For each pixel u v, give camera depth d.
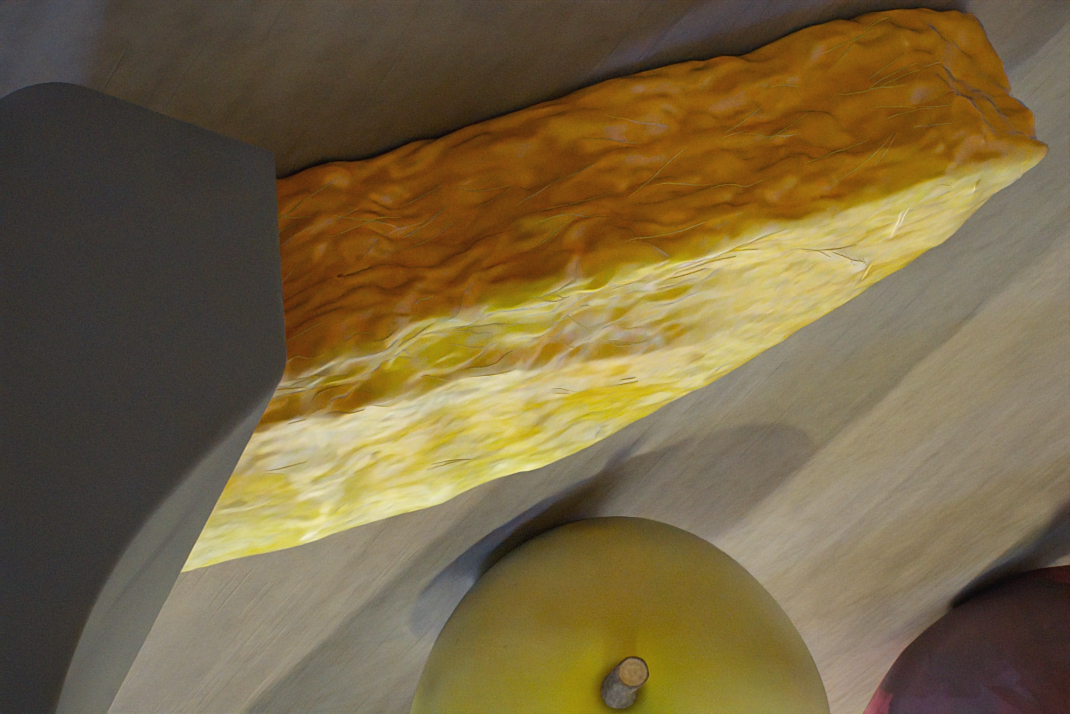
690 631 0.284
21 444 0.115
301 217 0.193
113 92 0.173
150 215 0.138
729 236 0.205
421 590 0.303
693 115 0.208
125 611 0.126
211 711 0.307
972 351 0.322
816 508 0.354
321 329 0.191
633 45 0.203
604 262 0.200
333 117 0.191
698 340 0.219
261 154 0.150
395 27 0.183
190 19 0.170
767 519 0.347
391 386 0.198
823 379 0.304
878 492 0.362
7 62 0.164
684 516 0.327
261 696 0.311
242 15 0.172
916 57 0.217
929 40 0.219
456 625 0.295
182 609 0.271
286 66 0.181
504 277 0.198
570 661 0.281
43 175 0.136
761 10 0.208
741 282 0.214
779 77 0.212
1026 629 0.435
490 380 0.205
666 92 0.207
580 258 0.199
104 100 0.147
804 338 0.287
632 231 0.201
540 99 0.204
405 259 0.196
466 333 0.200
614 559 0.289
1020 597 0.443
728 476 0.321
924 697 0.437
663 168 0.205
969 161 0.216
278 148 0.191
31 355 0.121
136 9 0.166
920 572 0.420
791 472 0.332
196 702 0.301
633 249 0.200
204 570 0.263
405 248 0.196
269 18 0.174
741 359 0.230
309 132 0.191
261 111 0.185
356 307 0.192
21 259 0.128
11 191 0.134
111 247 0.133
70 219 0.134
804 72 0.214
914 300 0.293
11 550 0.109
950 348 0.316
